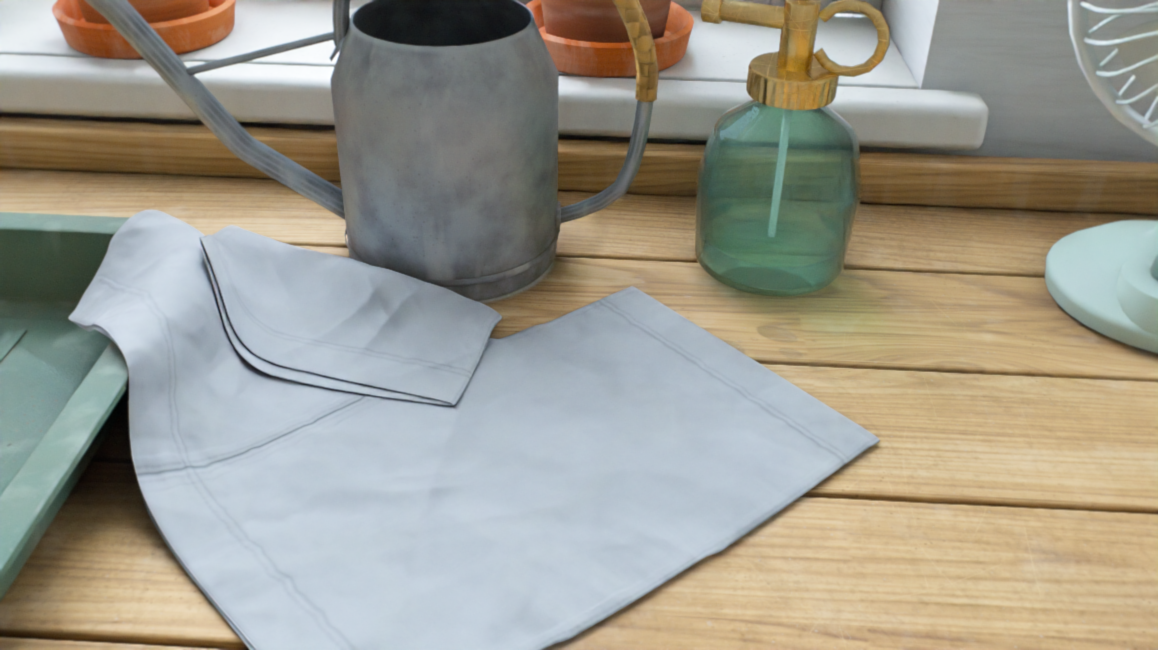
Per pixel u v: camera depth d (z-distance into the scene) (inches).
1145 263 21.29
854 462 18.09
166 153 26.00
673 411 18.92
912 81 25.97
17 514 14.17
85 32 25.74
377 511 16.75
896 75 26.28
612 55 25.30
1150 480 17.86
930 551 16.43
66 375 19.37
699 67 26.46
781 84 20.37
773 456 17.98
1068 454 18.37
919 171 25.25
